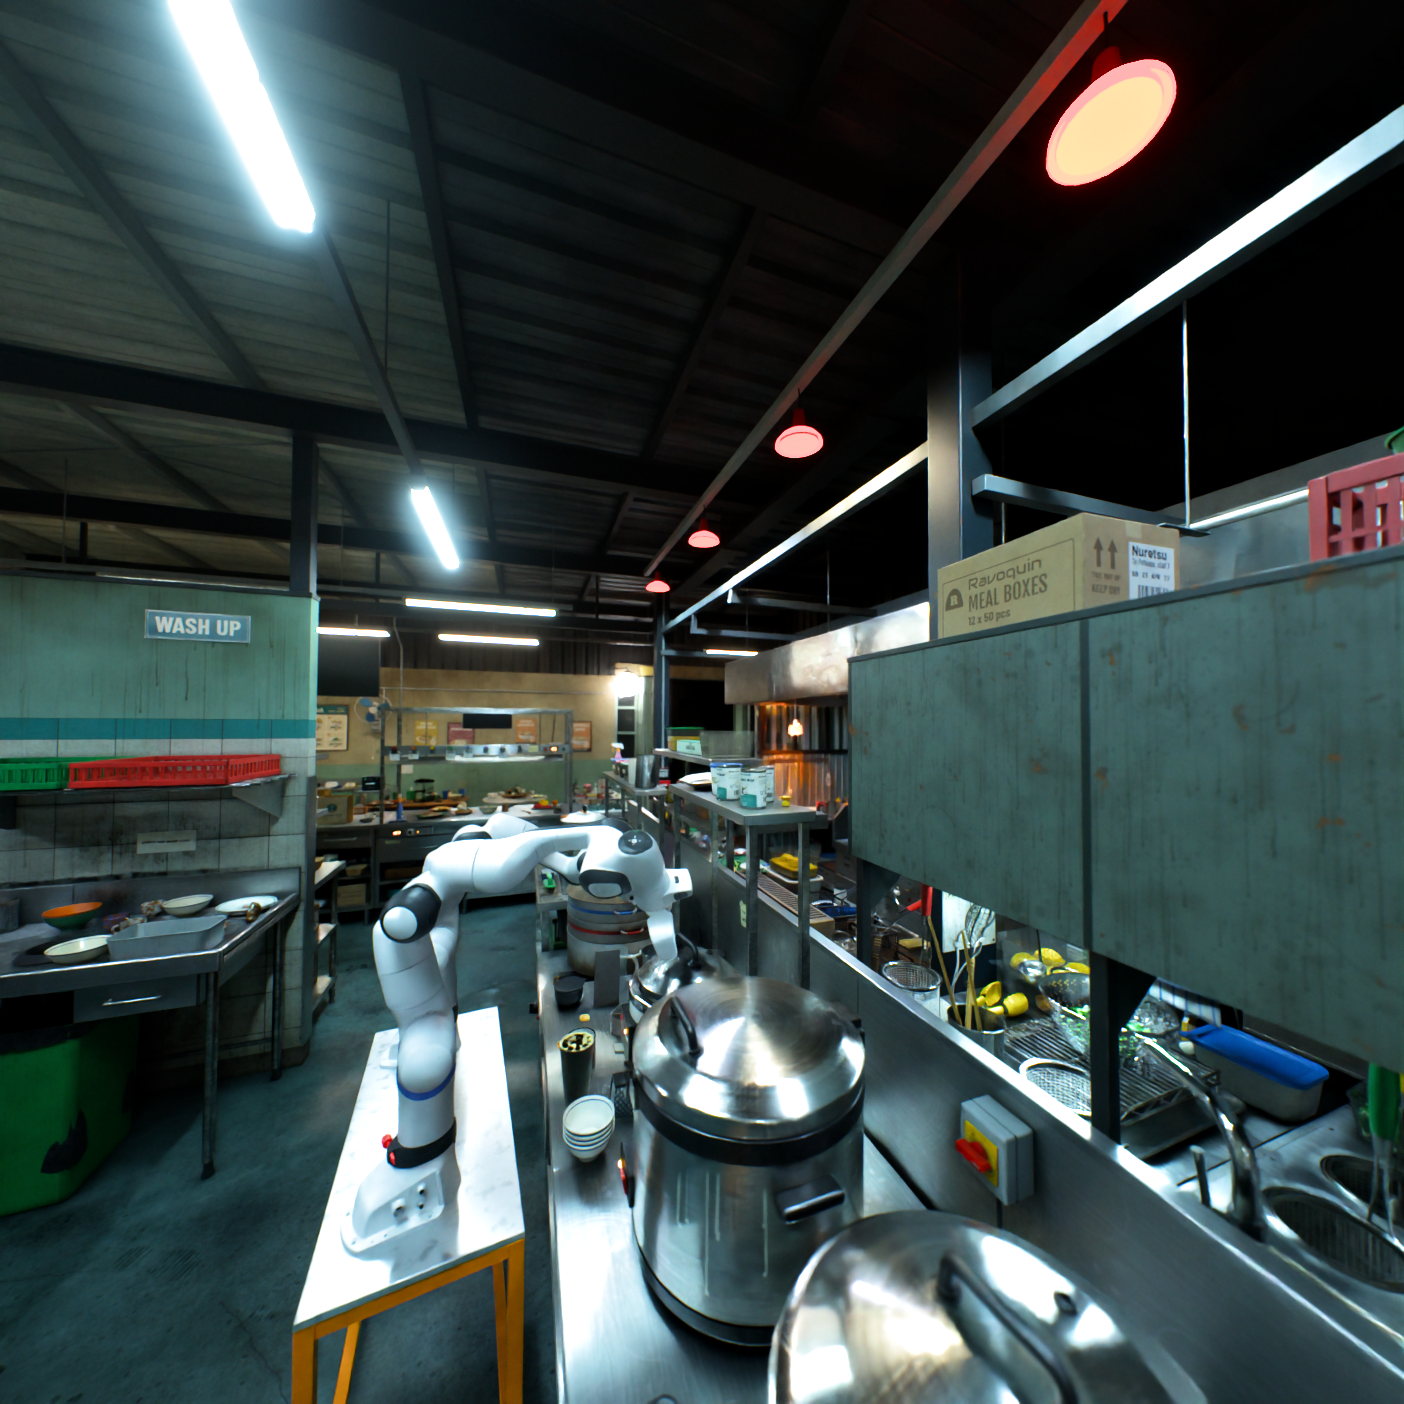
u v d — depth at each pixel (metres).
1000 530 3.509
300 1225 1.802
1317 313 2.210
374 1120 1.336
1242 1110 1.029
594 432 3.122
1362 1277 0.685
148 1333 1.481
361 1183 1.082
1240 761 0.627
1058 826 0.840
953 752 1.048
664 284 2.050
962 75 1.384
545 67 1.243
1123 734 0.750
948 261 1.641
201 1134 2.198
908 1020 1.102
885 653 1.247
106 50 1.339
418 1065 1.027
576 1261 0.927
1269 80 1.125
